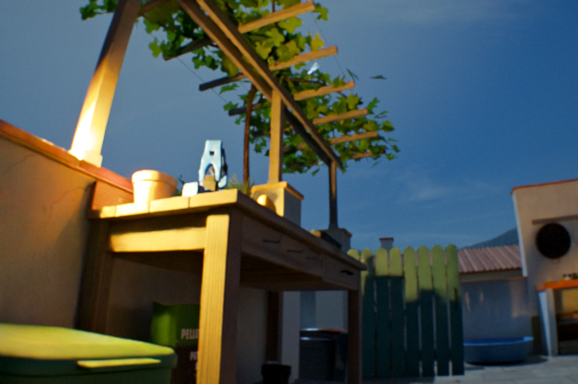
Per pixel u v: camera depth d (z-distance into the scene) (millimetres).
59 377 385
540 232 4147
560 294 3867
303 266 1159
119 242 958
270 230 981
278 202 2247
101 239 976
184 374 925
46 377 369
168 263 1262
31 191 861
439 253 3005
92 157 1126
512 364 3234
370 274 3116
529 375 2562
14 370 339
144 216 932
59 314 880
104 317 940
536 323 3897
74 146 1134
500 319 4123
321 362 2278
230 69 2361
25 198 842
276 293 1949
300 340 2373
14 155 825
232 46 2241
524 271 4287
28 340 418
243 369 1647
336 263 1481
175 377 898
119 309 1072
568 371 2448
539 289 3843
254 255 889
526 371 2754
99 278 949
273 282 1418
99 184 1039
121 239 958
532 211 4352
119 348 514
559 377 2297
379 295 3032
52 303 867
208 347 716
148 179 1046
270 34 2168
